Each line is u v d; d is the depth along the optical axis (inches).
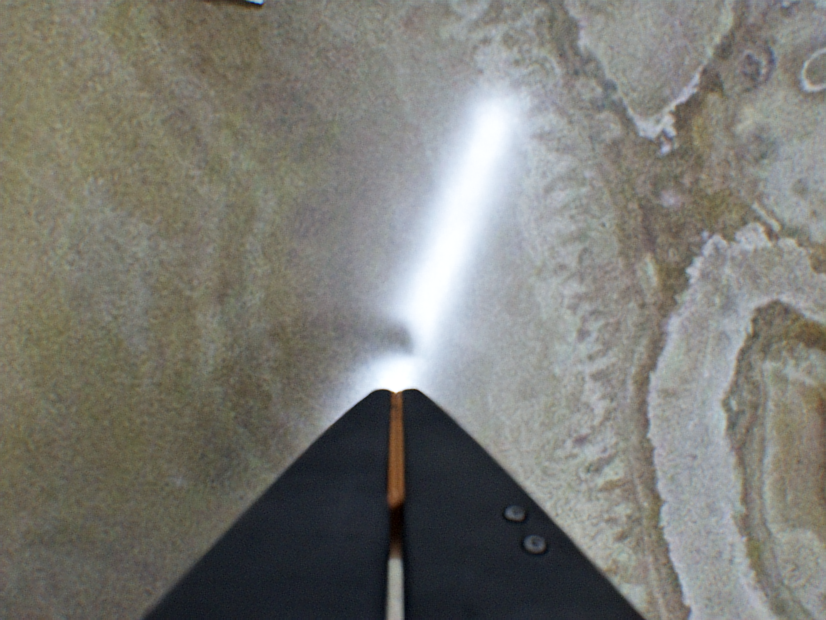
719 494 11.54
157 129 9.80
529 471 11.02
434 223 10.48
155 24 9.68
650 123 10.85
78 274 9.80
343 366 10.45
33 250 9.69
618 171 10.84
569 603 2.97
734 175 11.13
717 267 11.21
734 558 11.68
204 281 10.06
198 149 9.90
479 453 4.33
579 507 11.20
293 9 9.93
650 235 11.00
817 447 11.74
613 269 10.95
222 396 10.23
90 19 9.55
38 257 9.70
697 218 11.09
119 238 9.84
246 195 10.05
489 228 10.61
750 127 11.10
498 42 10.40
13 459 9.87
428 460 4.23
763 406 11.53
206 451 10.26
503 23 10.39
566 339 10.93
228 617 2.86
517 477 11.00
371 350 10.50
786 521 11.77
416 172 10.38
